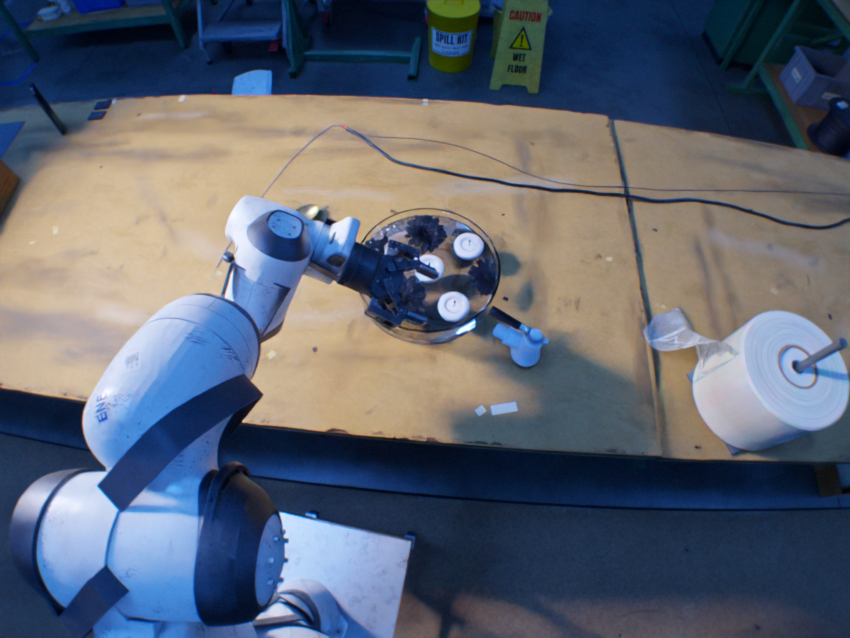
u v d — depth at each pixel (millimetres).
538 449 810
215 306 392
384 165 1118
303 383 866
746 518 1529
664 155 1162
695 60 2804
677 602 1413
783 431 683
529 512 1564
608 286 961
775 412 666
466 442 815
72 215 1063
